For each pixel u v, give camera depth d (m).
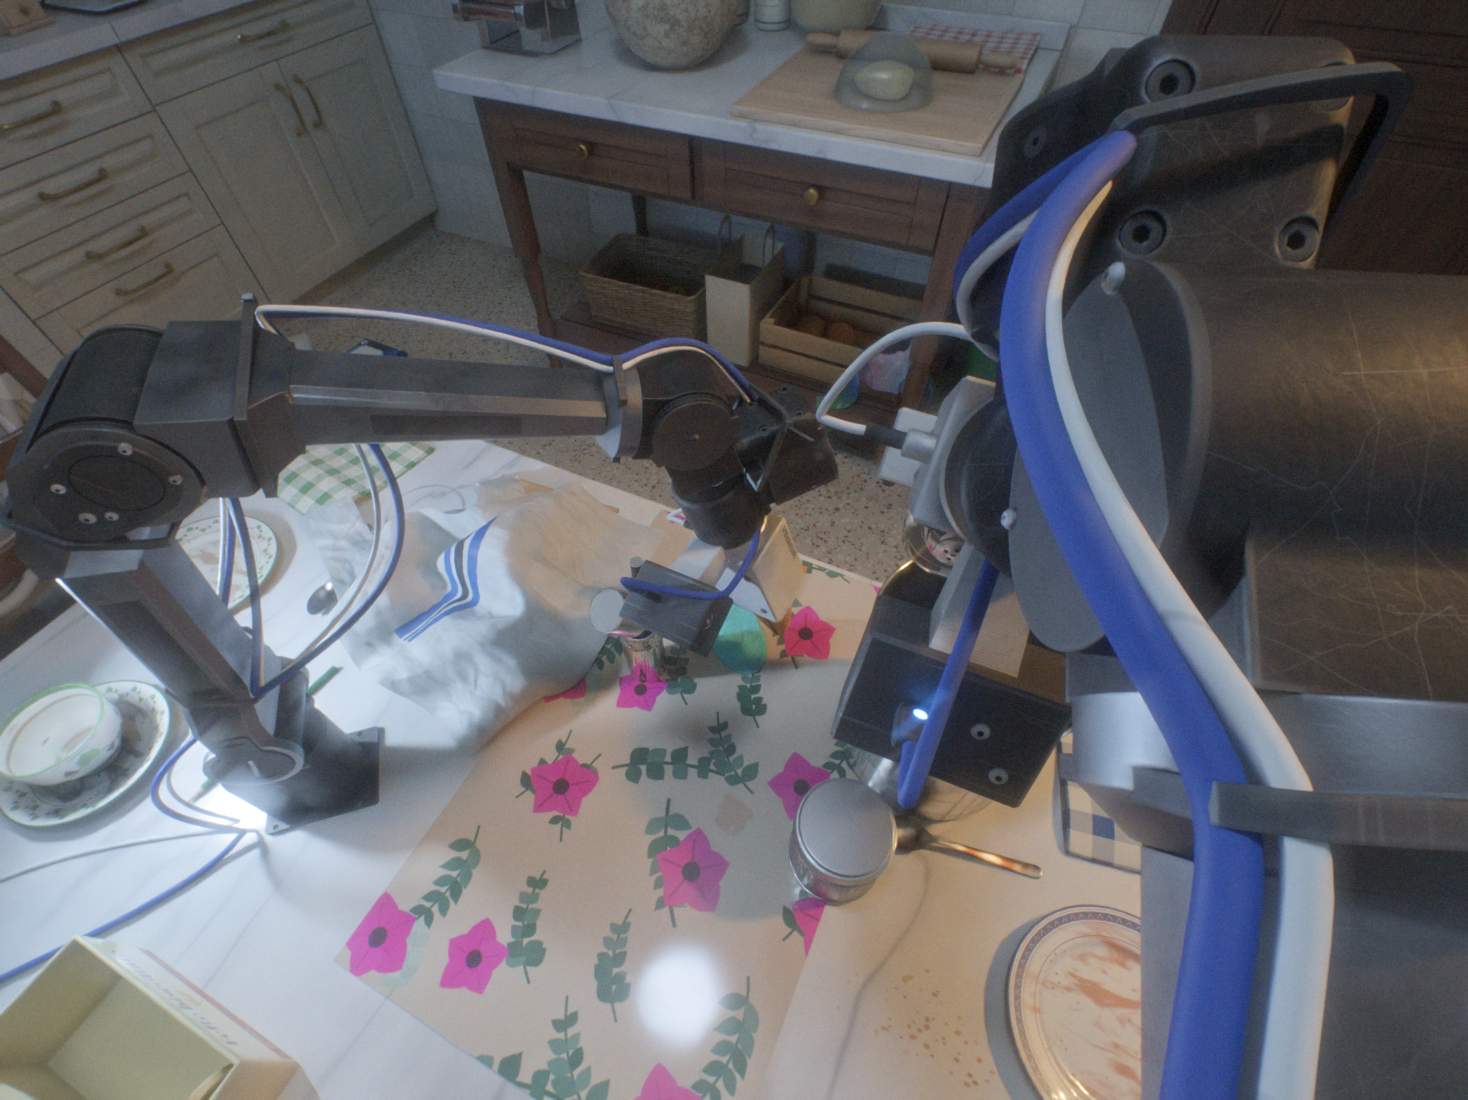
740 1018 0.496
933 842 0.561
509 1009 0.502
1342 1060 0.066
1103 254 0.122
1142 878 0.087
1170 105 0.107
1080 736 0.093
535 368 0.369
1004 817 0.584
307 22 2.098
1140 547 0.070
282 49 2.056
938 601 0.228
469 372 0.350
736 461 0.418
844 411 1.837
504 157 1.643
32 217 1.685
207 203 2.017
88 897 0.556
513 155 1.627
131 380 0.296
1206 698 0.065
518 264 2.680
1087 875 0.554
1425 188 1.462
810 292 2.028
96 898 0.556
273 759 0.492
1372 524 0.070
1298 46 0.112
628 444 0.378
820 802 0.510
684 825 0.582
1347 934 0.068
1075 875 0.554
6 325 1.705
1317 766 0.066
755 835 0.575
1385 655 0.068
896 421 0.317
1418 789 0.062
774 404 0.414
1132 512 0.072
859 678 0.219
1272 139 0.113
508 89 1.483
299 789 0.554
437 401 0.333
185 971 0.522
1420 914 0.068
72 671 0.688
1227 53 0.113
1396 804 0.058
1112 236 0.120
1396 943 0.068
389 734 0.640
